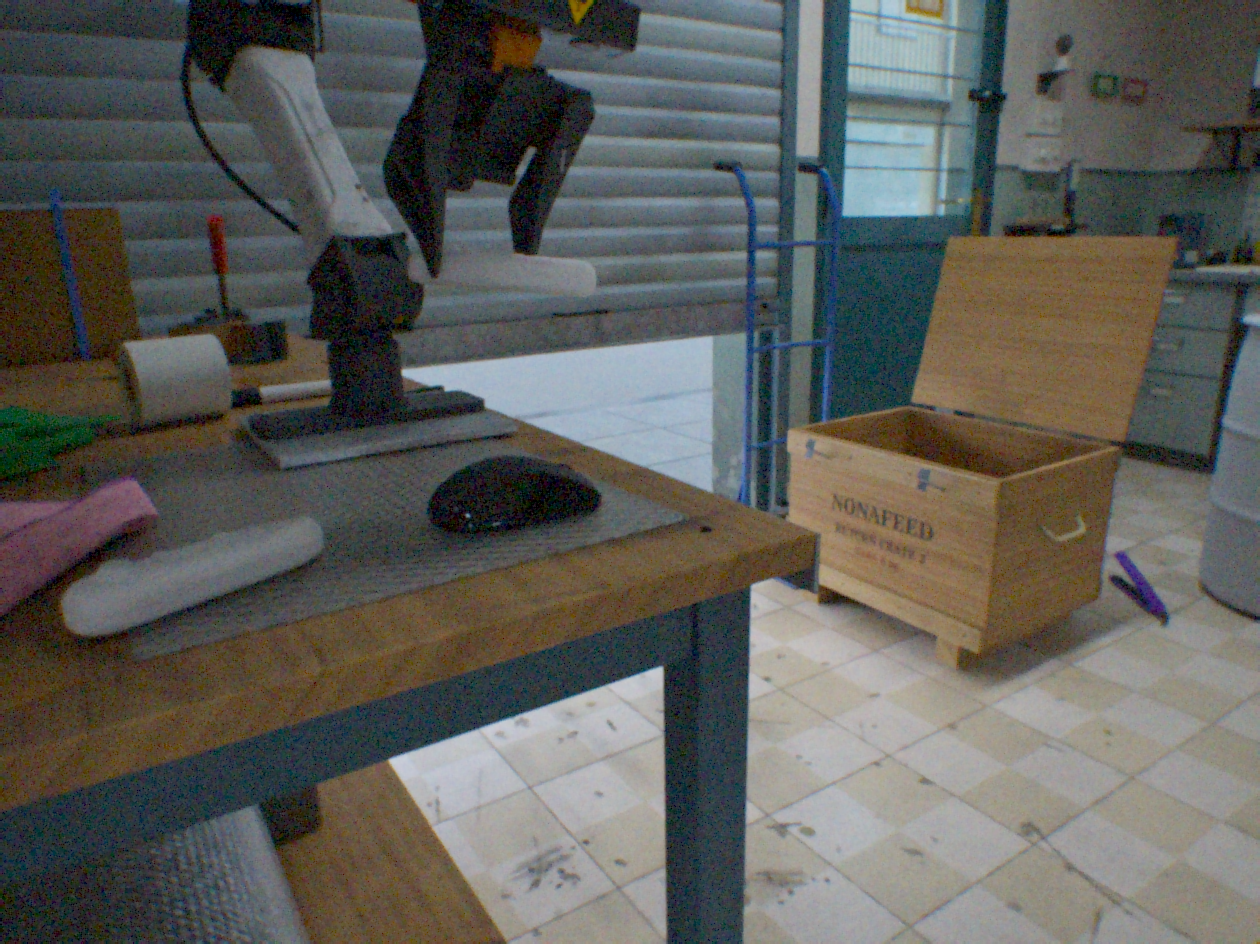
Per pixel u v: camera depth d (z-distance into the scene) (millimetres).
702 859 541
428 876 1045
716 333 2520
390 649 370
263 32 729
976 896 1276
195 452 722
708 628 497
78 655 369
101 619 374
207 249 1793
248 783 374
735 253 2559
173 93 1694
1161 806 1457
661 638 485
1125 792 1497
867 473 2036
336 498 584
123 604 378
